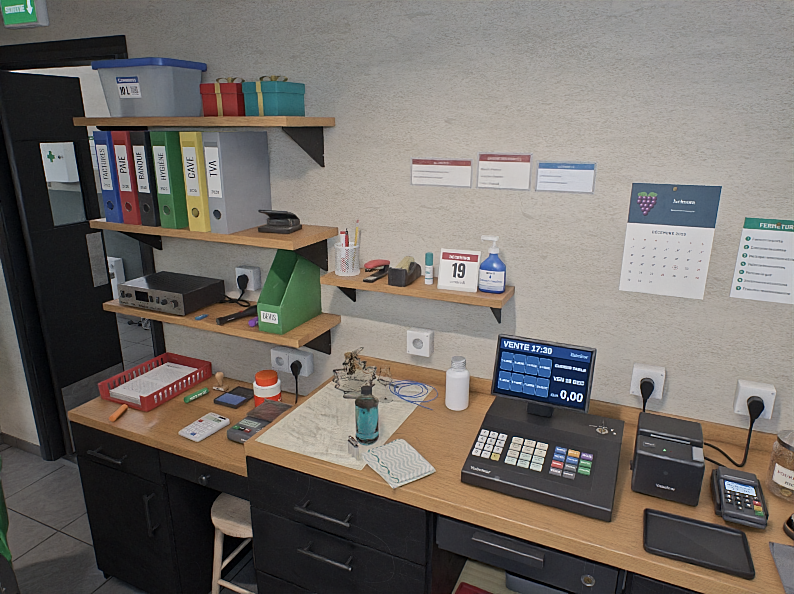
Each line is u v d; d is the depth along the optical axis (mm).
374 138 1760
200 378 2268
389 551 1415
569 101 1492
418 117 1681
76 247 2988
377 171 1786
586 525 1221
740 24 1294
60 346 2975
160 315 2003
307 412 1698
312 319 1948
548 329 1684
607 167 1495
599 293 1592
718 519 1240
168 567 2034
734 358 1487
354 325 1983
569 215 1570
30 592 2217
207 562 2183
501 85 1555
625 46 1404
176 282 2086
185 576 2078
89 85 4745
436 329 1847
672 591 1118
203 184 1776
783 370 1445
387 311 1909
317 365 2104
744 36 1297
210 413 1994
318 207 1916
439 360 1873
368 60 1700
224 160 1721
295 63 1808
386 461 1437
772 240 1378
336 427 1614
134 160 1860
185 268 2263
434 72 1625
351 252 1855
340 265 1793
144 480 1954
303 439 1552
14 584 1197
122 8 2048
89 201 3024
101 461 2036
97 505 2127
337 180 1857
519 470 1336
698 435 1336
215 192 1748
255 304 2110
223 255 2158
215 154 1708
